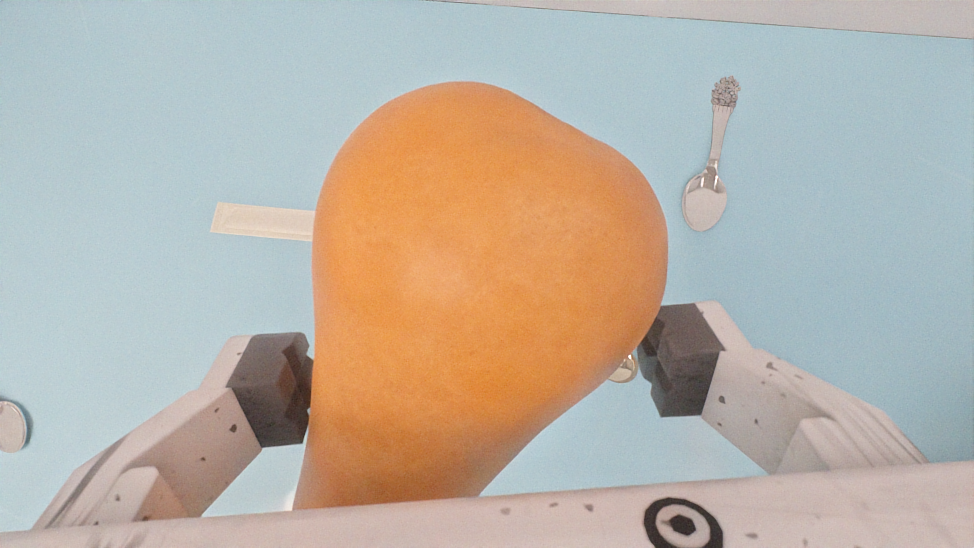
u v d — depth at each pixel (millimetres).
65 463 424
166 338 439
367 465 85
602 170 73
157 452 78
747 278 387
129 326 447
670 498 57
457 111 74
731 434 93
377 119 79
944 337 359
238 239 453
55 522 67
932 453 343
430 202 68
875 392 357
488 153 69
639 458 367
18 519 418
